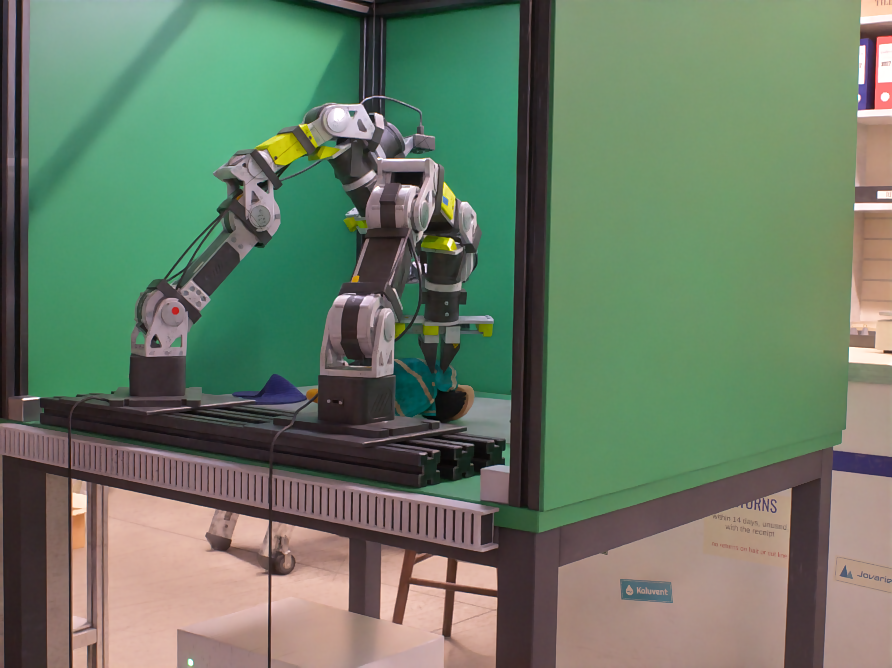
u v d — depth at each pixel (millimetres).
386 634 2055
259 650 1957
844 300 1984
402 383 1988
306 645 1988
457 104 2485
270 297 2426
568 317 1340
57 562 2231
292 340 2479
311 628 2079
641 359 1471
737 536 2614
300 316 2494
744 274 1683
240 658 1967
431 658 2029
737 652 2623
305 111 2474
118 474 1719
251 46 2351
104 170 2105
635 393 1464
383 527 1426
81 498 4714
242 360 2377
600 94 1368
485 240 2454
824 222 1900
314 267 2518
